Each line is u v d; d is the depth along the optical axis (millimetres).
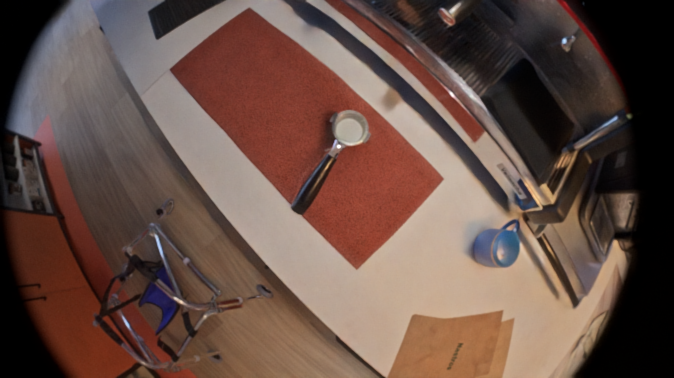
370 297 574
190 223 1484
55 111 1604
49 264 1052
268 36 660
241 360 1368
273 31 662
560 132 423
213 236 1475
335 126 576
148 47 667
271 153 615
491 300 569
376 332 562
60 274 1104
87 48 1693
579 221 492
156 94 642
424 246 590
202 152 619
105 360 977
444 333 556
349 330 563
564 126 426
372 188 605
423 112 635
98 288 1407
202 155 618
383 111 634
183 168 1529
